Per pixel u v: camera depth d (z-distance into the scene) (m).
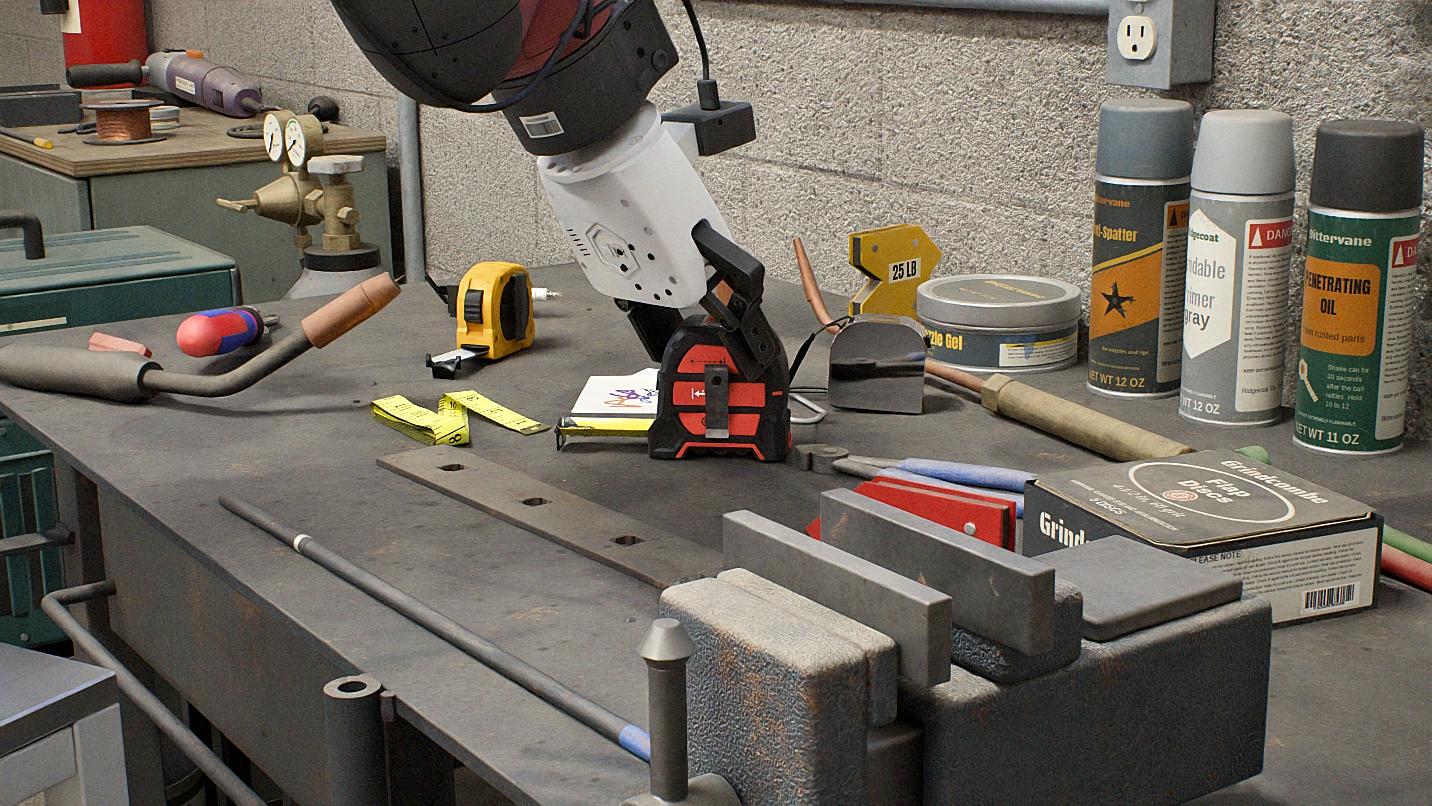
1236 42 1.308
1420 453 1.175
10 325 1.698
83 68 2.701
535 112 1.038
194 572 1.270
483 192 2.258
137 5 3.061
